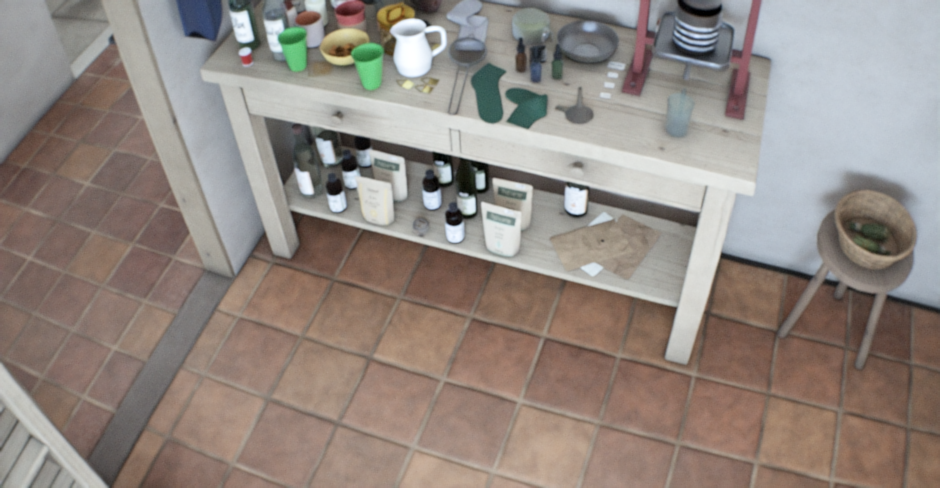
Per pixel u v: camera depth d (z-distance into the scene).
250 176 2.599
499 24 2.319
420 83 2.155
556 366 2.563
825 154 2.369
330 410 2.489
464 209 2.665
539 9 2.368
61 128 3.451
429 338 2.650
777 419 2.394
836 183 2.432
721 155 1.942
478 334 2.653
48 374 2.589
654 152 1.954
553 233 2.650
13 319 2.748
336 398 2.516
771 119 2.355
